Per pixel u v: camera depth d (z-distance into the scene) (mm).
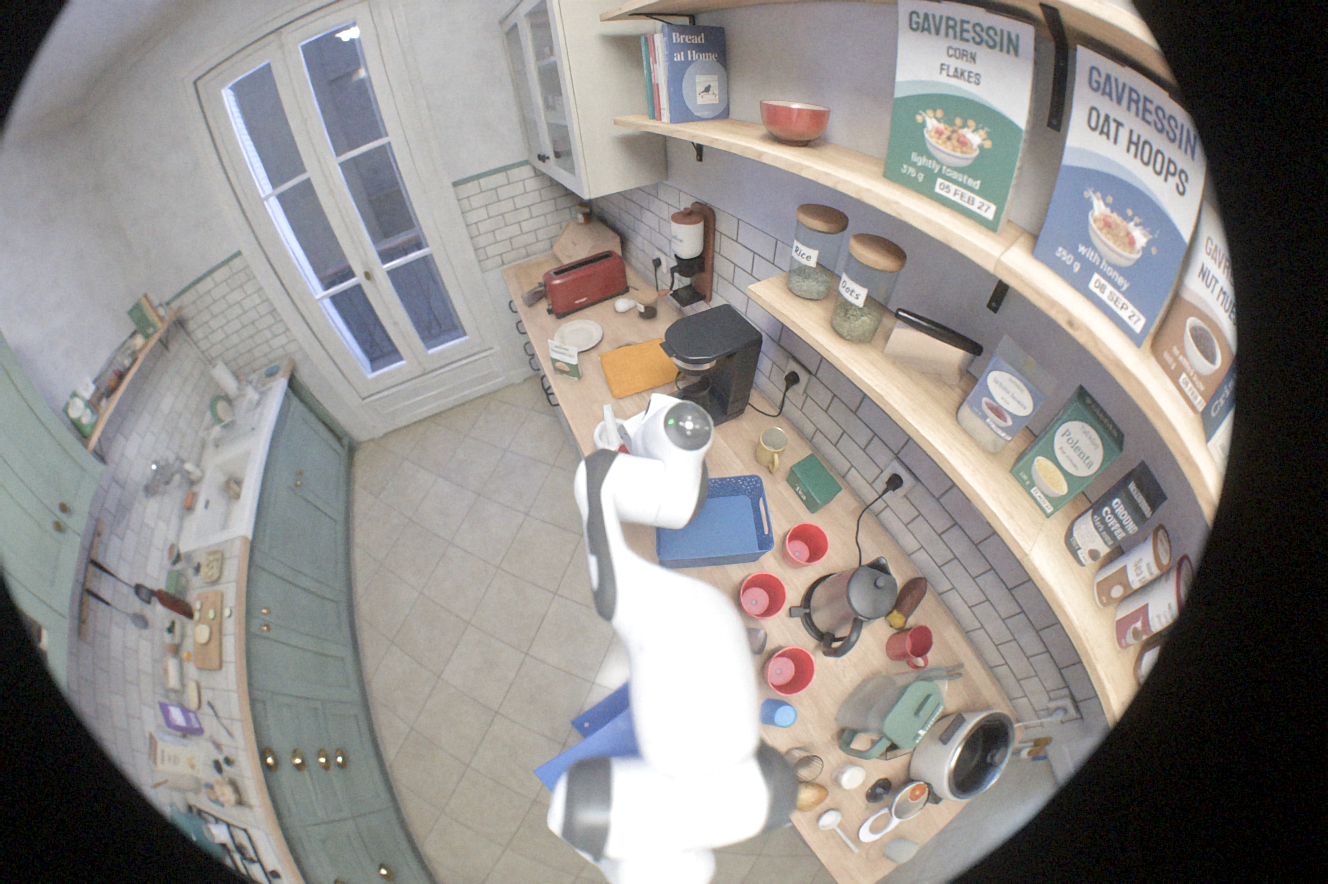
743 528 833
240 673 503
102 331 650
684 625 246
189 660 447
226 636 581
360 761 677
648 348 1363
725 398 1042
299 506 1384
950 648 435
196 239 1122
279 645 781
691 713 174
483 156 1640
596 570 335
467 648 1327
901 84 296
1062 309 170
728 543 812
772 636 623
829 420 873
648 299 1428
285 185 1289
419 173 1581
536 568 1627
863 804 227
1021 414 280
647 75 747
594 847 106
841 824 205
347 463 2139
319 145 1258
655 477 462
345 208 1504
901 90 301
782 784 134
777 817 109
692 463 451
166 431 995
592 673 1221
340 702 854
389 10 1005
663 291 1208
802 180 686
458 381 2417
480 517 1864
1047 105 160
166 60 515
